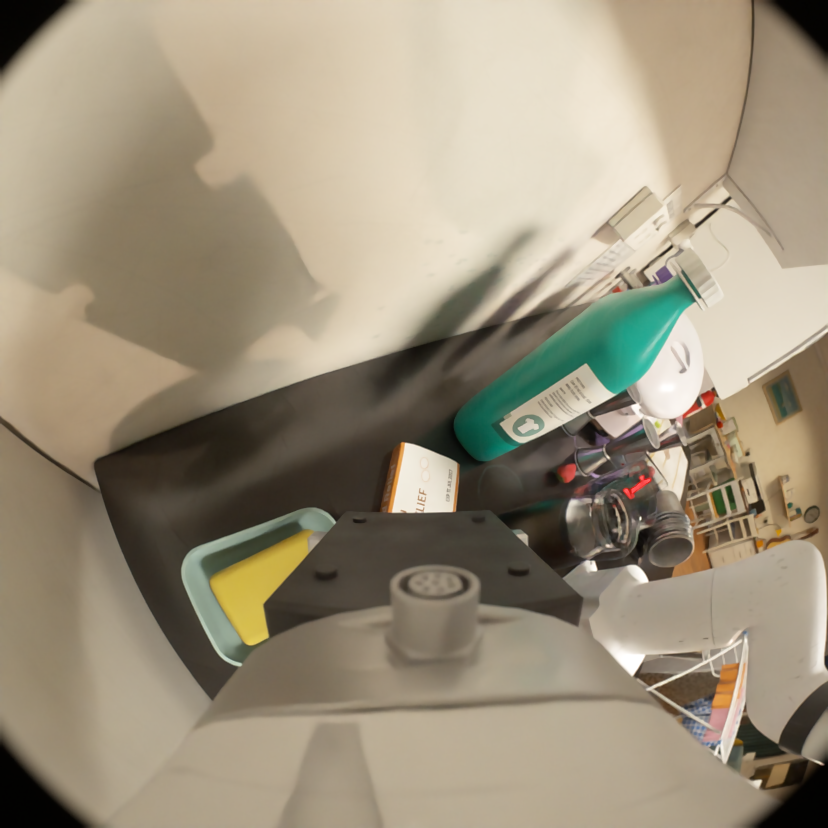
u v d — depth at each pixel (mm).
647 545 412
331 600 58
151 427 177
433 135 109
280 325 183
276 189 98
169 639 129
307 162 94
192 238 92
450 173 139
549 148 147
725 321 649
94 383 108
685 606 175
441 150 120
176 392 168
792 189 143
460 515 134
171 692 106
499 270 294
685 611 172
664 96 110
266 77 53
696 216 527
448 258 224
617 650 210
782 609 94
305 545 186
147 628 139
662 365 371
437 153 121
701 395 1220
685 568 2306
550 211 227
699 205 389
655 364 373
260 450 226
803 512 1935
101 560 128
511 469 349
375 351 313
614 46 69
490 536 103
